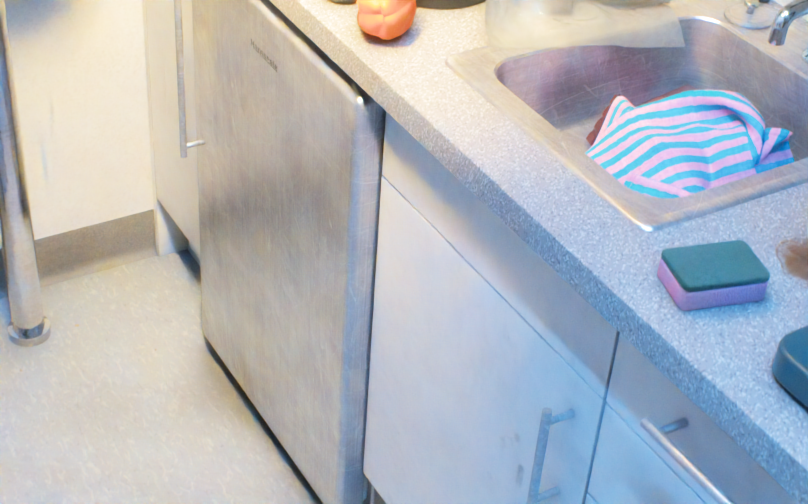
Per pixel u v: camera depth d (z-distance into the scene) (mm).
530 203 1496
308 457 2284
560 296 1545
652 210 1496
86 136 2645
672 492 1455
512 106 1655
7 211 2438
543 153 1579
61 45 2509
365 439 2154
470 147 1579
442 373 1856
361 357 2052
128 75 2618
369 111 1791
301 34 1906
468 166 1567
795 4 1711
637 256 1430
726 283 1352
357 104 1781
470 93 1679
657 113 1720
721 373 1290
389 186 1846
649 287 1389
